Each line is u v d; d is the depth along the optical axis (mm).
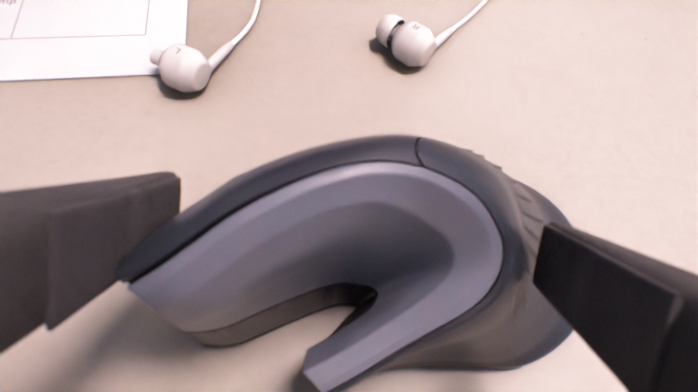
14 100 152
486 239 86
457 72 174
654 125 166
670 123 167
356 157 74
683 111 171
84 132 147
